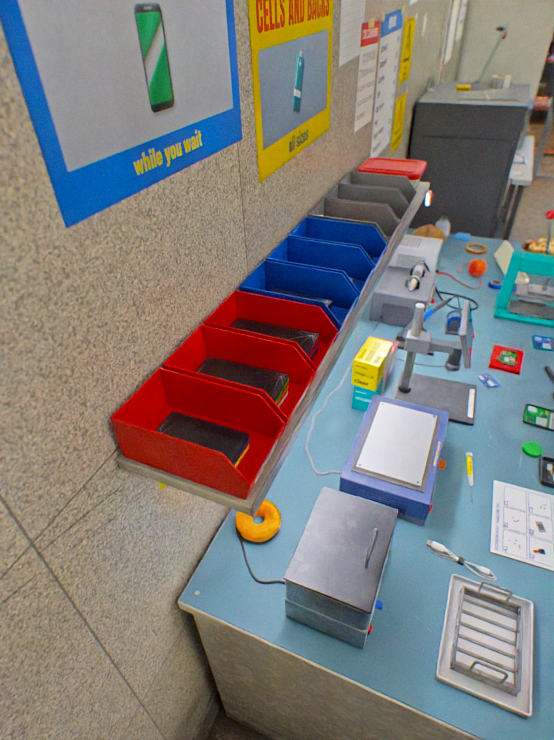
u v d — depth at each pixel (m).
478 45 3.231
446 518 1.062
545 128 4.737
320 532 0.874
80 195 0.508
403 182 1.358
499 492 1.108
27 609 0.581
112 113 0.523
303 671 0.918
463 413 1.298
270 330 0.852
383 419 1.174
